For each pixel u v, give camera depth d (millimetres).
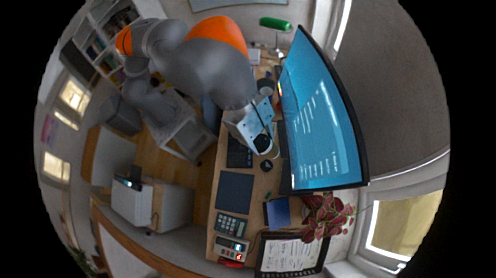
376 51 228
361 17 209
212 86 224
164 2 581
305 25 798
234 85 240
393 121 224
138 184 733
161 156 1643
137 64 407
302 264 419
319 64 314
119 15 376
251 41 1084
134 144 1720
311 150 396
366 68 324
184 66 174
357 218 458
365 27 222
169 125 902
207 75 195
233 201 672
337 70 580
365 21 201
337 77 255
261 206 647
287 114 602
